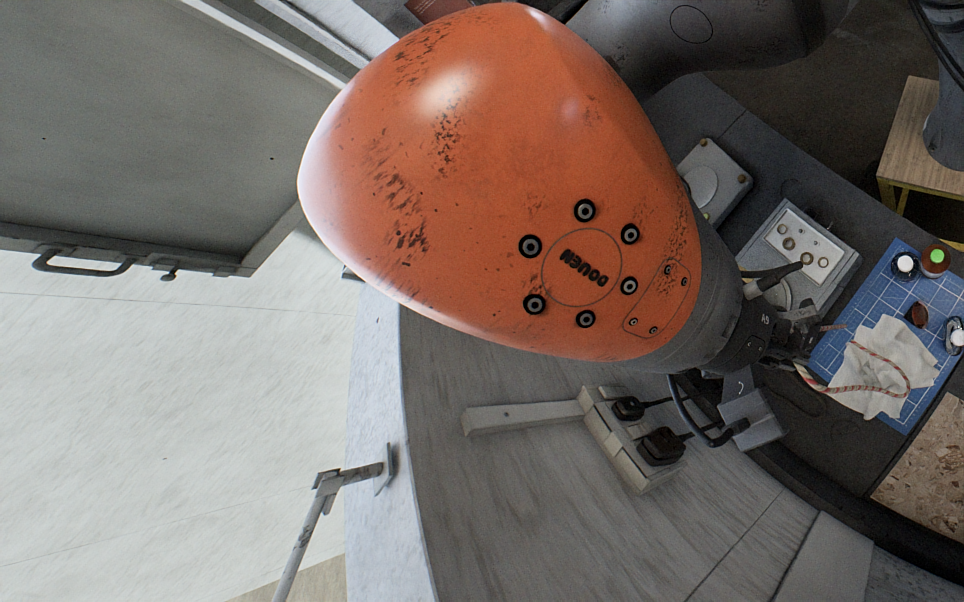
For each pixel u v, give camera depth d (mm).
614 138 83
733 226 752
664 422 331
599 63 89
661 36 158
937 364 582
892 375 538
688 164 799
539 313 52
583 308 67
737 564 157
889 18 2500
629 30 150
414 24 284
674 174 129
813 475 416
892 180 894
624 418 240
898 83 2125
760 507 280
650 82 182
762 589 137
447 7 347
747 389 156
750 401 149
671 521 165
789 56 195
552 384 211
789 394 538
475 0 897
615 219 81
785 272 198
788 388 545
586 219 70
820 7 167
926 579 244
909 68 2199
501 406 120
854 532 312
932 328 627
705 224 153
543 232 56
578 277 66
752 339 178
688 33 159
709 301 133
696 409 428
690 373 493
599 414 220
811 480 396
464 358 122
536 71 57
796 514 305
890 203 1068
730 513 235
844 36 2389
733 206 756
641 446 216
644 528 135
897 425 507
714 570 134
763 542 212
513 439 109
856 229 758
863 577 211
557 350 61
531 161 54
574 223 66
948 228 1596
